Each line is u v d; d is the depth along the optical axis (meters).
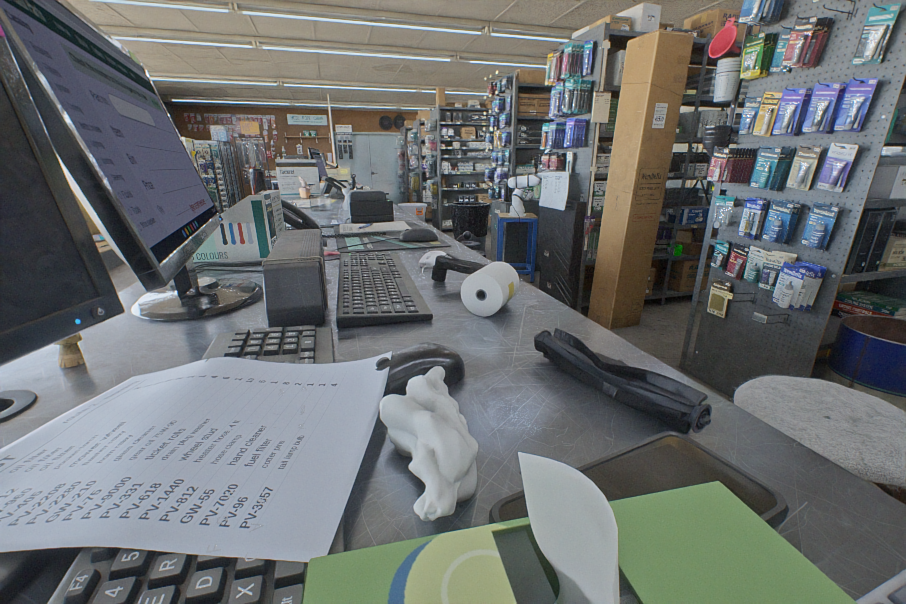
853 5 1.556
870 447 0.792
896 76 1.459
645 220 2.931
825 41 1.653
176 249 0.494
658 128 2.728
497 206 4.768
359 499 0.271
